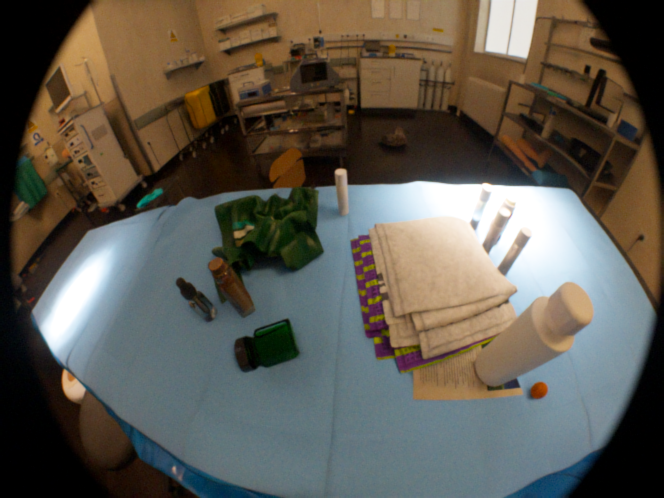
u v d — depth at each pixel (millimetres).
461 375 206
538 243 319
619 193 788
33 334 826
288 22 2809
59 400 576
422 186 444
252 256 317
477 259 270
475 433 162
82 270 460
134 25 1485
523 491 105
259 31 2730
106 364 224
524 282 272
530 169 1480
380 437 177
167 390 206
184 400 201
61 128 1575
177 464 182
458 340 225
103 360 227
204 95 2767
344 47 3066
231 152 2706
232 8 2564
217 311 294
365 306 276
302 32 2932
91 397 368
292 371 233
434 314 230
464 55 2826
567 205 365
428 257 282
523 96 1723
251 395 214
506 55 1973
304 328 270
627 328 160
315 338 259
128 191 2057
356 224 395
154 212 561
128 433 215
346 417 194
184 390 212
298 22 2812
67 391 361
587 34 676
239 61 3250
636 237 657
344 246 358
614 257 245
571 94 1078
